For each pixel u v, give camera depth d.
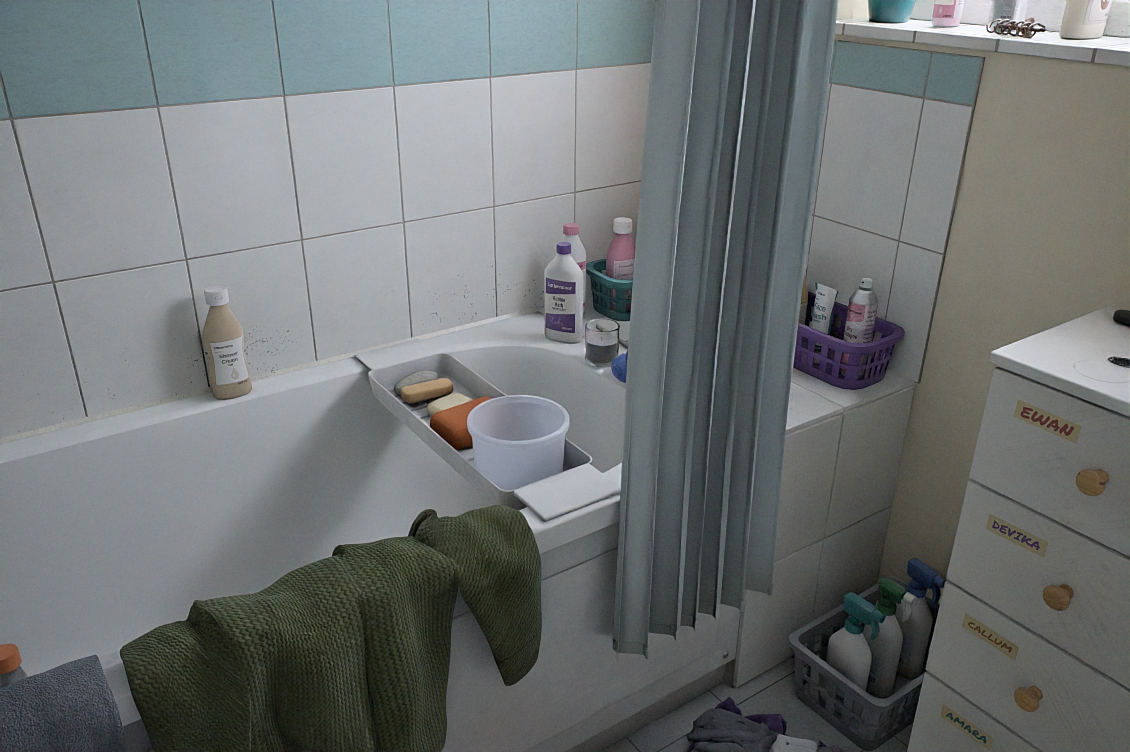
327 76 1.591
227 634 1.050
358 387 1.770
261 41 1.511
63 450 1.507
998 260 1.545
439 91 1.718
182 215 1.540
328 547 1.829
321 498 1.799
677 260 1.210
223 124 1.524
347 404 1.768
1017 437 1.250
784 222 1.279
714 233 1.209
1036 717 1.337
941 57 1.533
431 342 1.875
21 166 1.386
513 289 1.980
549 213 1.961
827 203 1.798
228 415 1.644
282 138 1.586
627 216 2.087
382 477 1.859
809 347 1.725
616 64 1.921
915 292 1.683
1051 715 1.316
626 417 1.274
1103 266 1.409
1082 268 1.436
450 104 1.740
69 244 1.460
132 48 1.411
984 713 1.413
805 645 1.864
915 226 1.650
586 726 1.551
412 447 1.874
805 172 1.241
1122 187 1.360
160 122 1.471
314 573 1.160
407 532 1.909
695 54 1.098
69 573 1.572
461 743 1.382
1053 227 1.457
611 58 1.908
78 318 1.507
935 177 1.594
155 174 1.493
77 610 1.594
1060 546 1.239
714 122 1.128
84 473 1.535
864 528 1.828
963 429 1.680
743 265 1.244
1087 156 1.390
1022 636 1.322
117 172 1.461
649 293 1.191
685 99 1.082
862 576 1.894
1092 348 1.253
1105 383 1.158
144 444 1.576
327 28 1.563
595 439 1.783
